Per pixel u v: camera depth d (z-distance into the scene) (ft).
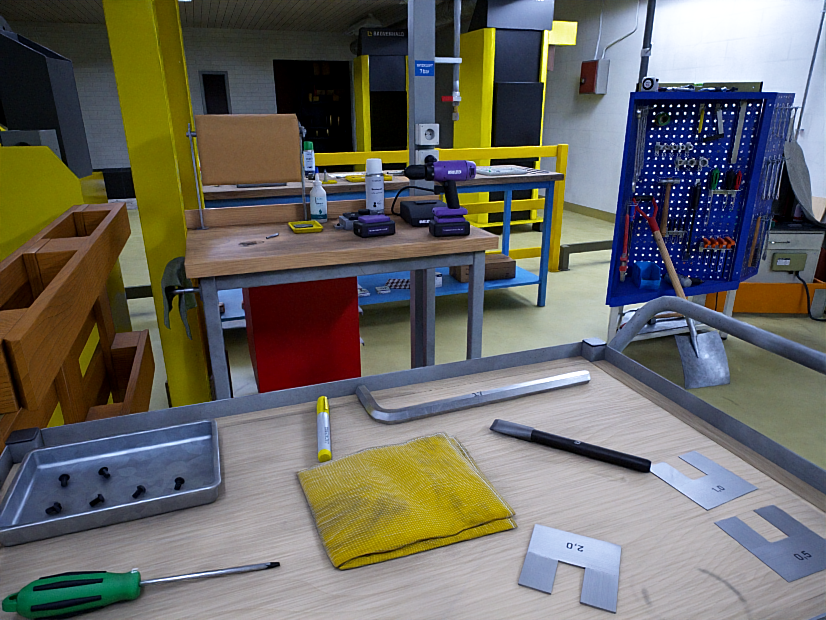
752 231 10.320
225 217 6.213
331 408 2.558
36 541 1.781
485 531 1.792
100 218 5.349
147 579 1.633
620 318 11.067
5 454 2.110
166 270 5.615
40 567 1.679
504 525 1.815
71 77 8.494
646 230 10.404
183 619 1.504
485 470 2.112
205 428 2.312
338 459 2.134
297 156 5.768
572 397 2.639
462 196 20.170
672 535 1.785
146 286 12.016
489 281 12.350
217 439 2.179
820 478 1.977
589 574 1.629
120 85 5.754
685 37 17.396
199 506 1.933
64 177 5.718
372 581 1.620
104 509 1.801
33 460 2.105
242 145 5.562
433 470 2.063
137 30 5.612
